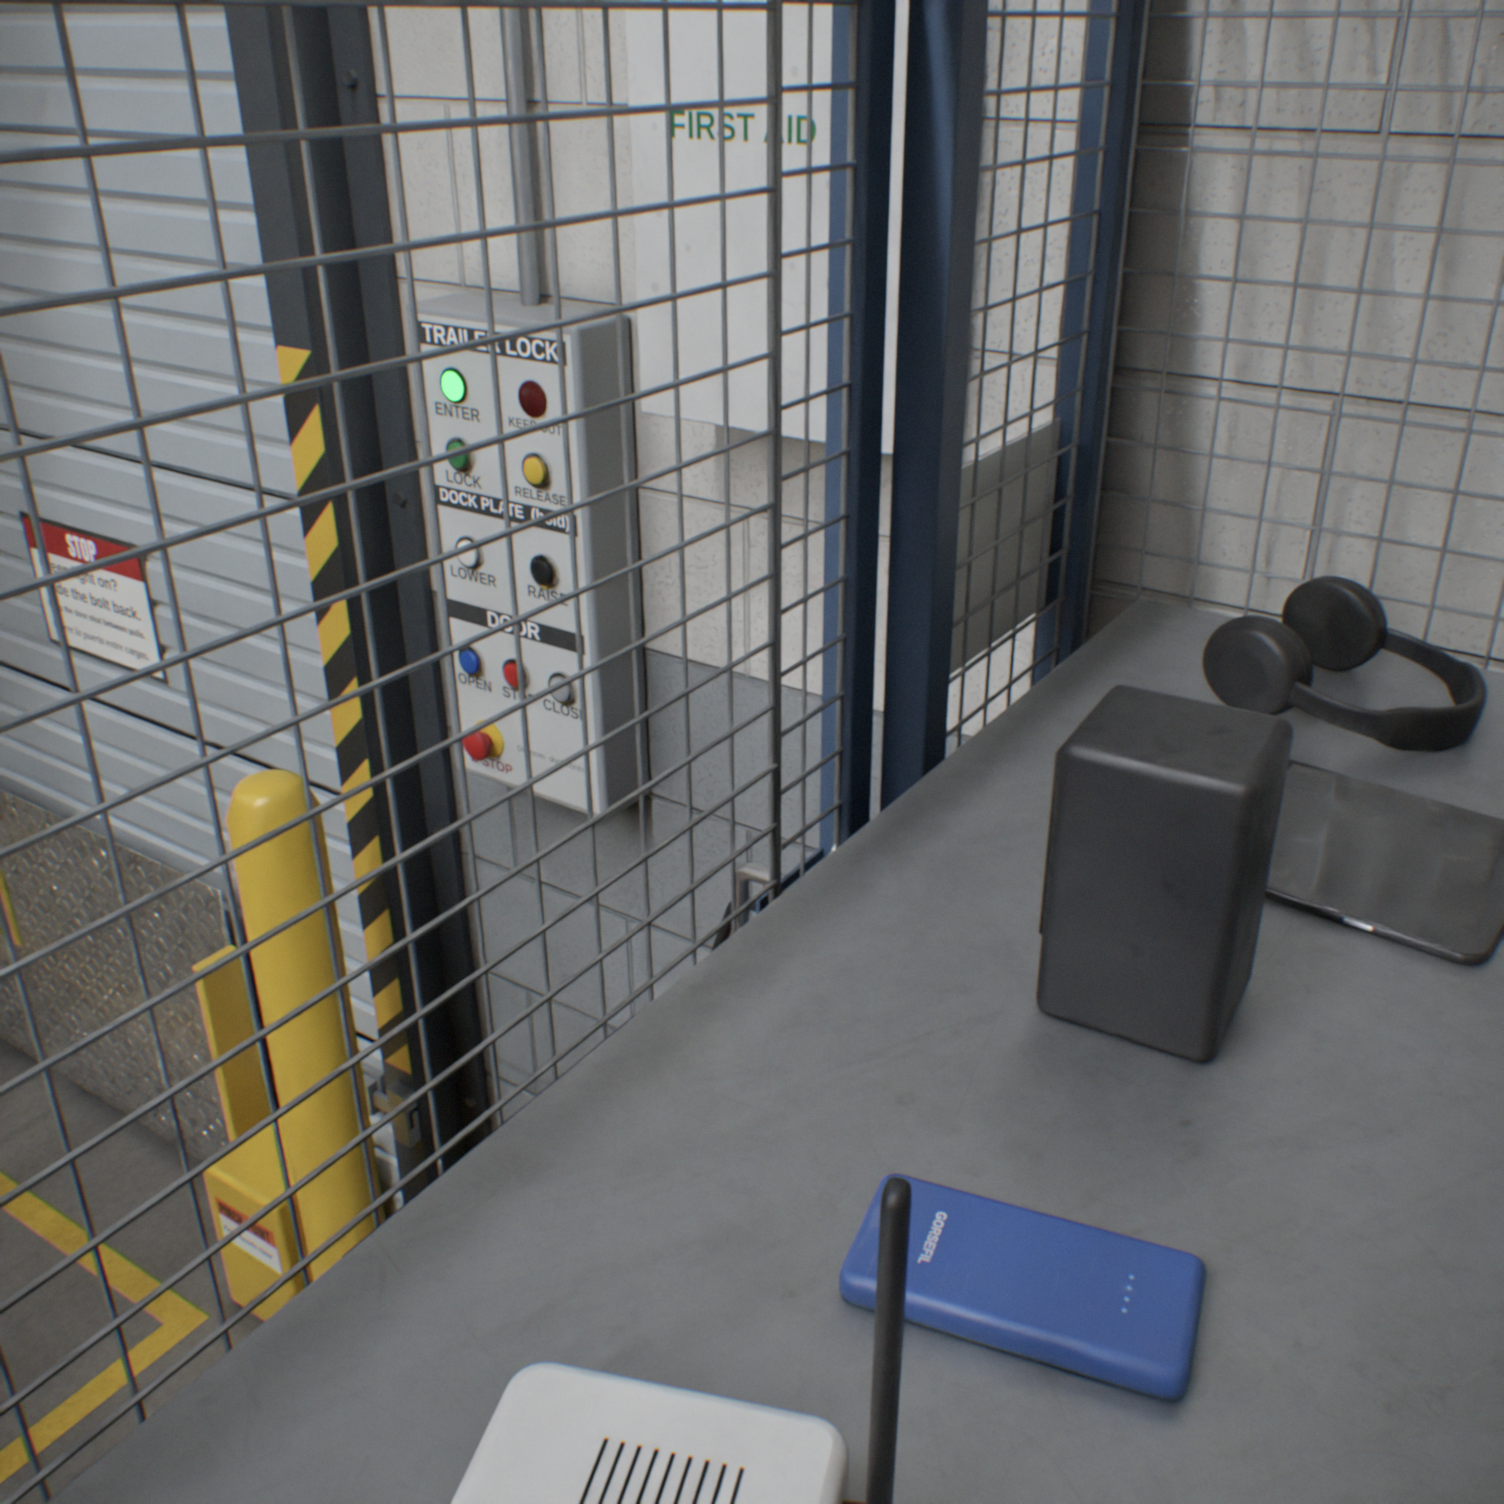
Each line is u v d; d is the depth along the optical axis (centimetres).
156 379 202.3
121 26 181.2
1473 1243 62.0
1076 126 114.7
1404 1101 70.1
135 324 200.3
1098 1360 55.0
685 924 191.8
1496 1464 52.5
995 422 140.1
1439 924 82.4
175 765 233.7
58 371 214.9
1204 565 130.0
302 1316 58.5
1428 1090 70.8
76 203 198.1
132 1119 64.4
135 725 236.9
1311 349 118.2
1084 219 122.1
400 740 204.0
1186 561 130.8
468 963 220.8
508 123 68.8
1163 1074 71.9
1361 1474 52.1
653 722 181.2
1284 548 129.1
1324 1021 75.7
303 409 180.2
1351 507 124.5
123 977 257.2
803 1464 48.6
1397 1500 51.2
